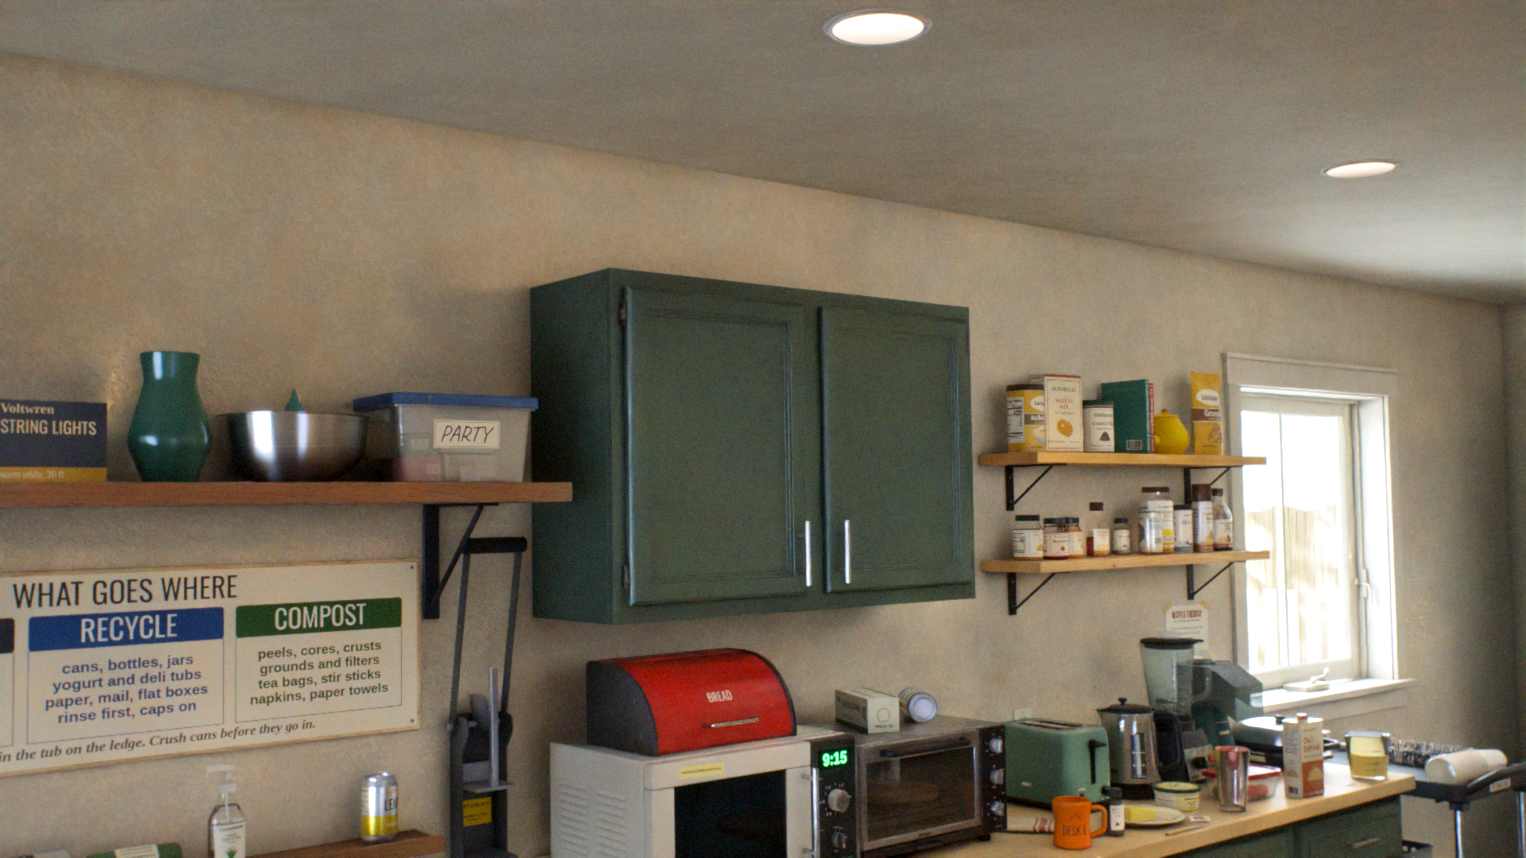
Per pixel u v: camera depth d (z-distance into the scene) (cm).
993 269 388.4
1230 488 451.4
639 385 274.8
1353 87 270.2
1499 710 560.0
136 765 245.5
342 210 273.5
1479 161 331.1
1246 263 465.1
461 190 289.5
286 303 265.8
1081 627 404.1
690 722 276.6
